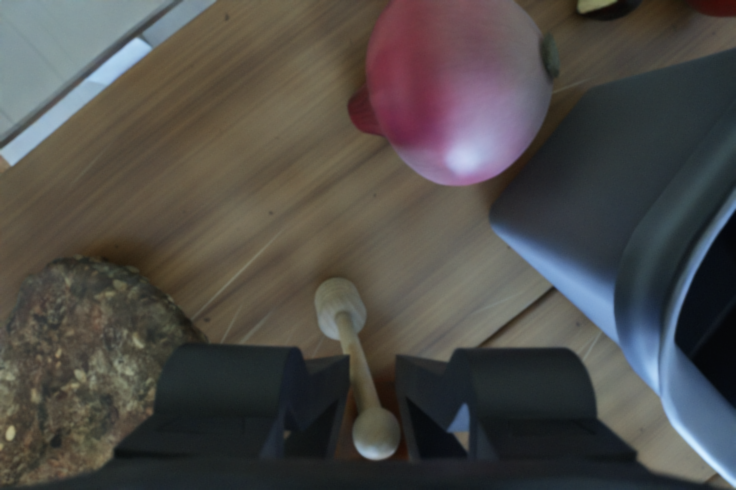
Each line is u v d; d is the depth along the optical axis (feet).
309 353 0.738
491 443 0.206
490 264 0.767
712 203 0.317
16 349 0.570
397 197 0.711
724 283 0.861
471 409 0.242
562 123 0.707
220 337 0.704
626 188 0.456
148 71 0.608
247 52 0.627
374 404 0.422
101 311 0.561
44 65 0.643
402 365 0.440
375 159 0.692
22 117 0.652
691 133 0.425
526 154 0.738
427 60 0.467
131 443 0.197
